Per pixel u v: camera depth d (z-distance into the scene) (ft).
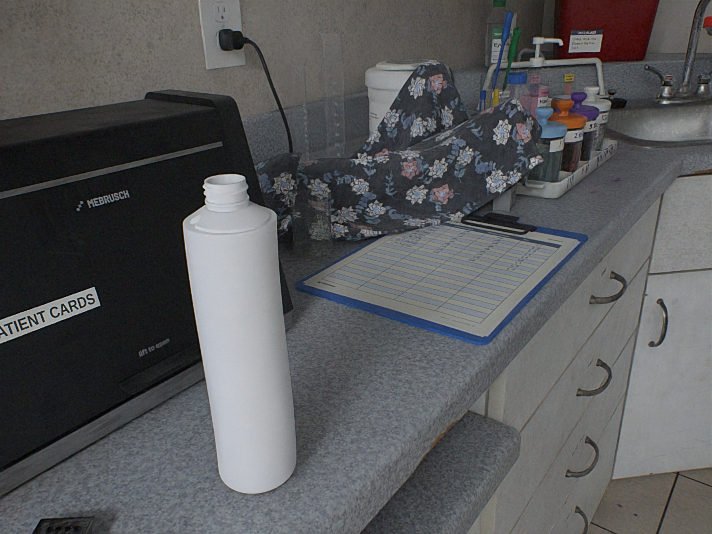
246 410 1.171
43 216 1.338
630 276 3.672
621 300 3.610
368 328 1.896
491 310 1.951
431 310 1.962
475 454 2.078
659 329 4.338
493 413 2.262
